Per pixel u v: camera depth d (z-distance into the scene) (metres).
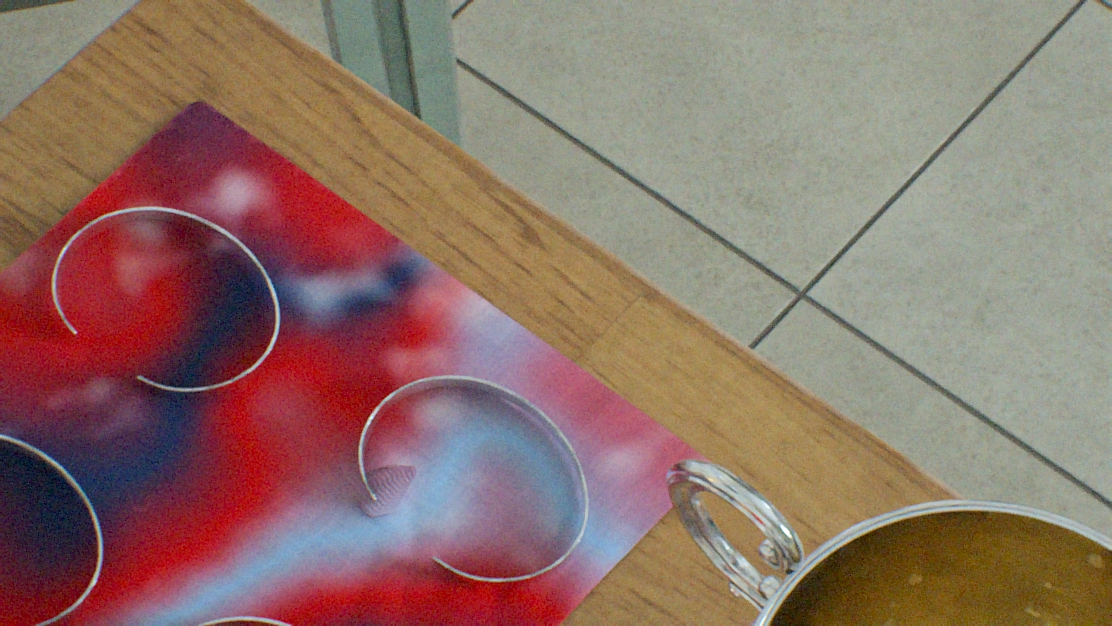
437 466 0.595
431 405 0.603
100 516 0.590
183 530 0.588
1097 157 1.672
